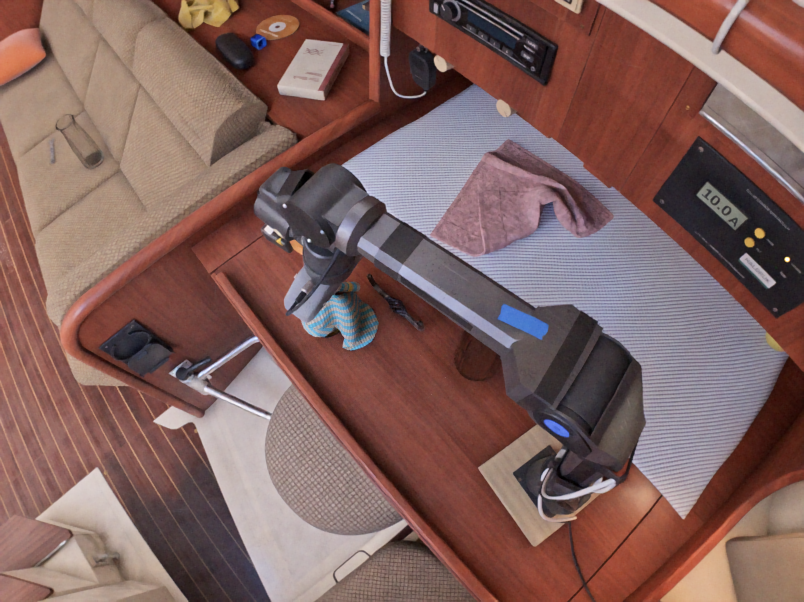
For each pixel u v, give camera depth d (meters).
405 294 0.852
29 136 1.461
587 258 0.880
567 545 0.679
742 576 0.592
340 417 0.763
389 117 1.027
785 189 0.429
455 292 0.366
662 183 0.583
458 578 0.663
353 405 0.771
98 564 1.169
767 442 0.731
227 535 1.321
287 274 0.868
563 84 0.610
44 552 1.121
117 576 1.217
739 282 0.568
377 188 0.943
